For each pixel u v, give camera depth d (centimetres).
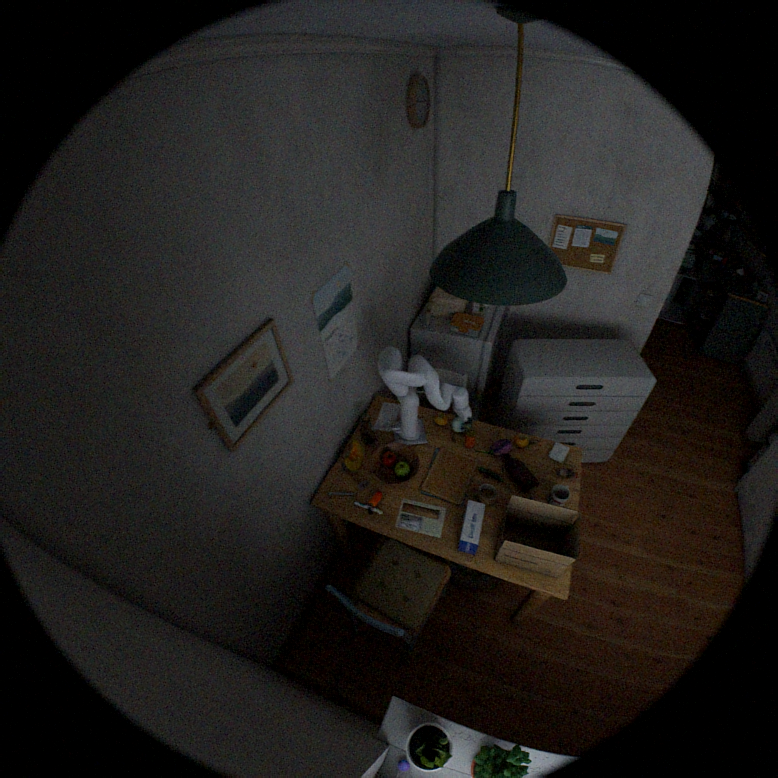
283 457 144.8
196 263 85.6
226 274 95.5
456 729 95.5
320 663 183.1
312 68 100.9
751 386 293.3
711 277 356.4
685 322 378.9
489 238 87.8
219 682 57.7
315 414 160.7
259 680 94.6
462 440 193.5
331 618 200.0
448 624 193.5
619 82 152.7
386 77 142.1
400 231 200.1
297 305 128.9
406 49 147.2
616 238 208.6
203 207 82.7
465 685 170.9
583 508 235.9
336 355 165.1
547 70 164.8
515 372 224.5
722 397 294.6
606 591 196.4
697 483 238.5
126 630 50.7
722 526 212.6
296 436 150.2
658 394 303.9
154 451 87.2
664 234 195.0
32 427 58.7
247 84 82.0
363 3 55.1
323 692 172.8
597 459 256.5
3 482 54.2
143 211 69.2
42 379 59.0
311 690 169.3
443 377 223.2
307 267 128.8
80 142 52.3
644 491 239.6
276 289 116.2
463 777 85.1
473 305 255.7
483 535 155.6
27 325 54.3
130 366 76.1
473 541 142.7
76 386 65.6
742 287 294.8
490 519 160.6
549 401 218.0
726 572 190.2
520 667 174.2
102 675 24.6
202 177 79.8
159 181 70.3
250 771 23.3
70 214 55.9
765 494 186.5
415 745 86.7
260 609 155.0
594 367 207.3
